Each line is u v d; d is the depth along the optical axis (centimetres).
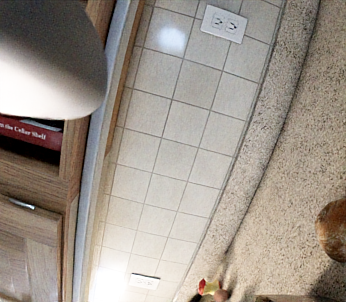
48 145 33.6
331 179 35.2
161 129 57.9
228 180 61.4
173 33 50.7
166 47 51.7
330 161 36.5
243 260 57.4
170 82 54.3
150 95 55.3
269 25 49.7
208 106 56.1
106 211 65.6
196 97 55.4
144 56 52.3
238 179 61.0
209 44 51.5
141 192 63.5
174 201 64.5
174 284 75.7
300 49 50.1
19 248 32.3
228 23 49.2
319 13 46.2
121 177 62.1
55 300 35.5
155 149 59.6
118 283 75.7
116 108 52.4
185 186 63.0
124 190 63.3
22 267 33.8
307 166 42.9
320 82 43.6
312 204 38.4
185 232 68.0
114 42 29.3
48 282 33.8
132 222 66.8
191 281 73.5
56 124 36.3
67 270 38.2
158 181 62.4
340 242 24.7
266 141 57.6
